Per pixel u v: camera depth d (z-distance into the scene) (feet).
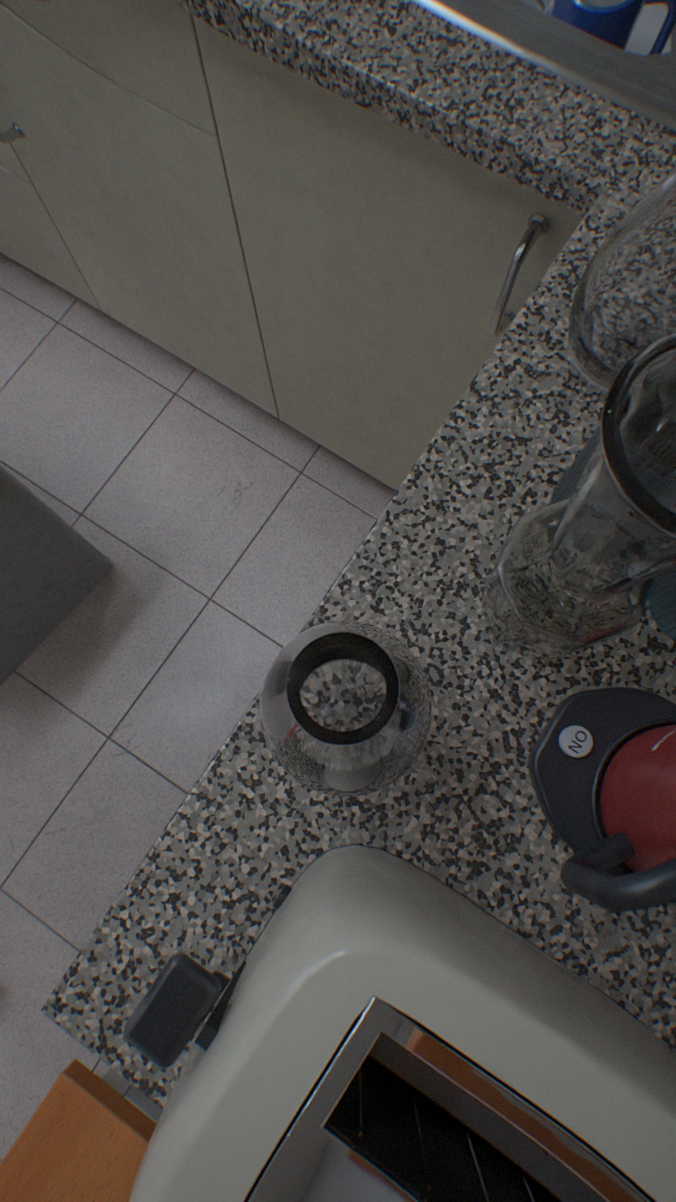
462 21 1.725
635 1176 0.647
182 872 1.299
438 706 1.354
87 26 2.373
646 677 1.355
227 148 2.460
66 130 2.961
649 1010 1.223
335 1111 0.707
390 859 1.153
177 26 2.125
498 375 1.511
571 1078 0.667
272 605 4.465
